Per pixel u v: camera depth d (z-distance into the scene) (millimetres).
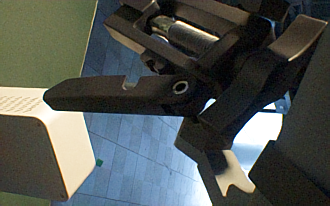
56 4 451
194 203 3638
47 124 274
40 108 283
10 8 386
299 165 111
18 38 397
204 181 146
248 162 4713
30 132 282
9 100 305
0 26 375
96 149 2031
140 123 2506
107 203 2156
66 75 473
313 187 105
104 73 2077
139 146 2505
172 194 3092
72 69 484
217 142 154
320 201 103
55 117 282
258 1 138
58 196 305
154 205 2766
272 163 117
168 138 2968
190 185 3507
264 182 118
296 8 2891
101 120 2066
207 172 146
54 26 449
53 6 446
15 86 396
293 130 114
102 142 2083
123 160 2311
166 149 2938
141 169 2545
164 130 2887
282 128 118
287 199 111
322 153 107
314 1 3286
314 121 110
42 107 284
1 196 384
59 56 459
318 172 107
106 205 2147
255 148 4739
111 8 2119
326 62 109
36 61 423
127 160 2358
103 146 2094
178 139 159
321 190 106
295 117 114
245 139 5899
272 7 142
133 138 2421
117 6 2178
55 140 283
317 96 110
